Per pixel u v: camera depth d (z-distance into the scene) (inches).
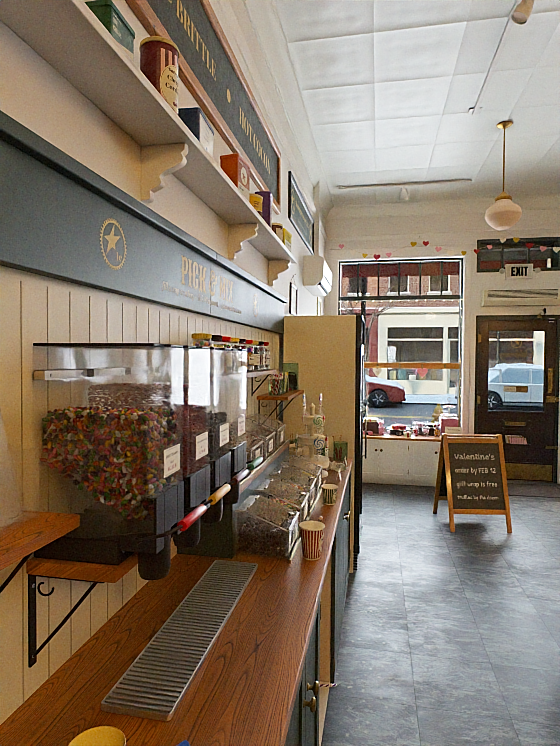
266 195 107.43
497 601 127.13
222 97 89.16
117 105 50.68
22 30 39.06
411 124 170.94
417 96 152.45
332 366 141.29
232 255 95.89
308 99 155.00
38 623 41.29
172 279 63.92
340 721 84.76
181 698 39.83
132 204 51.33
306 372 142.80
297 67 137.68
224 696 40.57
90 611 48.74
